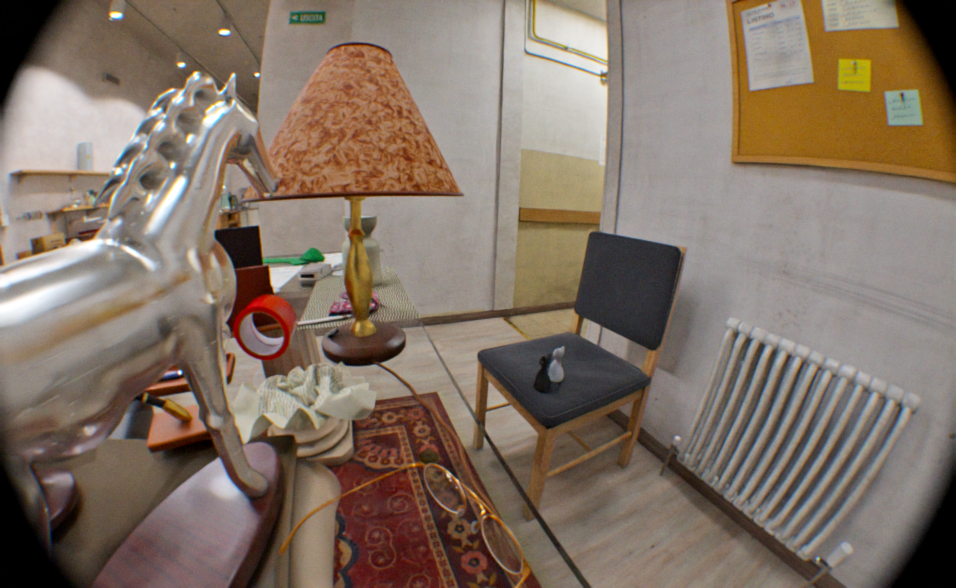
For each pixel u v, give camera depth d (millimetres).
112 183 114
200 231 159
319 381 384
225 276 183
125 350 99
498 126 2298
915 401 293
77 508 128
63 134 1296
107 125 1893
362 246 490
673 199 1058
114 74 1772
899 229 374
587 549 780
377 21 1740
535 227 2662
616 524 861
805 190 605
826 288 576
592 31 2327
